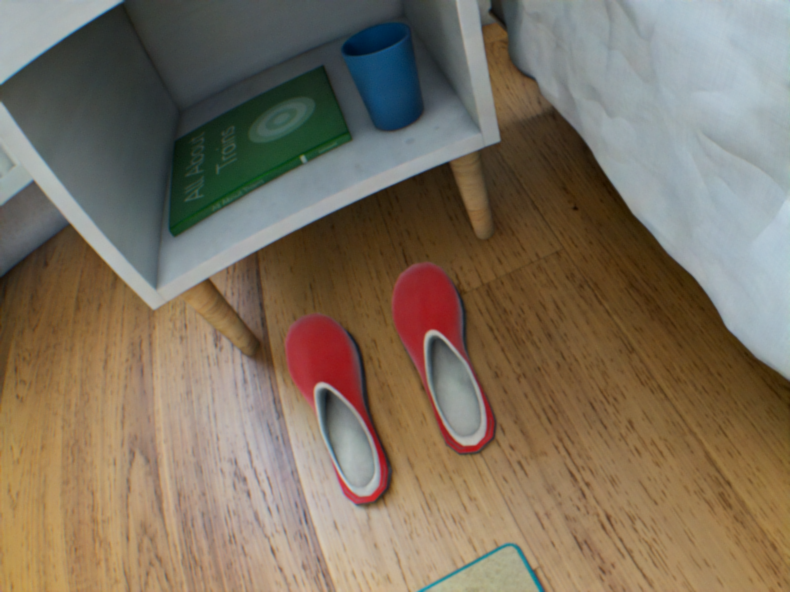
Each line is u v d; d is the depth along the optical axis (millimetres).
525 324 561
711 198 290
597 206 662
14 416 398
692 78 244
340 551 415
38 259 539
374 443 458
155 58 418
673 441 508
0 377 419
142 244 340
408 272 525
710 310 592
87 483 387
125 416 439
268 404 478
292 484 439
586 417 512
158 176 400
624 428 510
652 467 492
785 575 449
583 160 708
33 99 187
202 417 458
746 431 520
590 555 444
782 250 258
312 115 465
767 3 187
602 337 561
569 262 610
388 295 565
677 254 363
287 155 429
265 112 469
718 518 472
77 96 249
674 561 449
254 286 554
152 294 345
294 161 429
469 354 536
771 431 522
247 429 460
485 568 423
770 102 215
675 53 244
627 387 533
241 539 402
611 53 311
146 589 351
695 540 460
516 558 431
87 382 450
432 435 486
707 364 556
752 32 204
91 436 416
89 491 384
